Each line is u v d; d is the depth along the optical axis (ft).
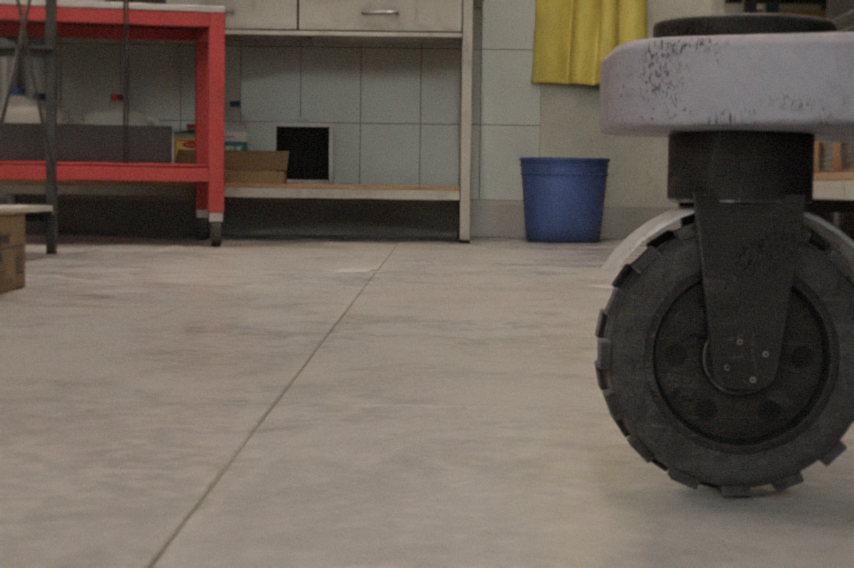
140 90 16.953
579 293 8.223
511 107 16.935
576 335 5.876
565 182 15.579
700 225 2.721
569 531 2.527
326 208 17.022
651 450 2.804
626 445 3.381
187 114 16.966
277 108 16.955
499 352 5.238
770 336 2.730
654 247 2.782
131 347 5.234
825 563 2.335
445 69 16.914
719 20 2.665
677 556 2.366
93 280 8.729
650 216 17.002
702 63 2.521
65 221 17.053
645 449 2.804
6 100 10.373
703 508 2.725
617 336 2.785
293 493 2.805
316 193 15.120
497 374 4.625
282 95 16.945
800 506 2.754
